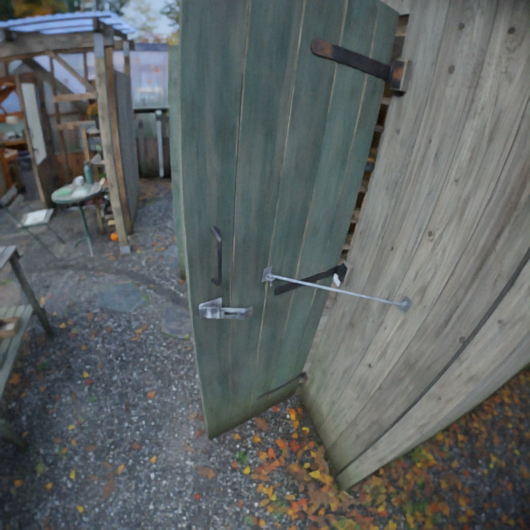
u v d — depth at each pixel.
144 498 1.075
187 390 1.631
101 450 1.225
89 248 2.798
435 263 0.664
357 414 1.074
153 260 2.743
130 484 1.115
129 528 0.943
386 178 0.792
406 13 0.557
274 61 0.480
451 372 0.614
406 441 0.774
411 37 0.573
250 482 1.224
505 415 1.567
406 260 0.763
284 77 0.513
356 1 0.474
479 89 0.452
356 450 1.091
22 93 2.280
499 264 0.491
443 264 0.639
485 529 0.964
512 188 0.439
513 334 0.455
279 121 0.571
